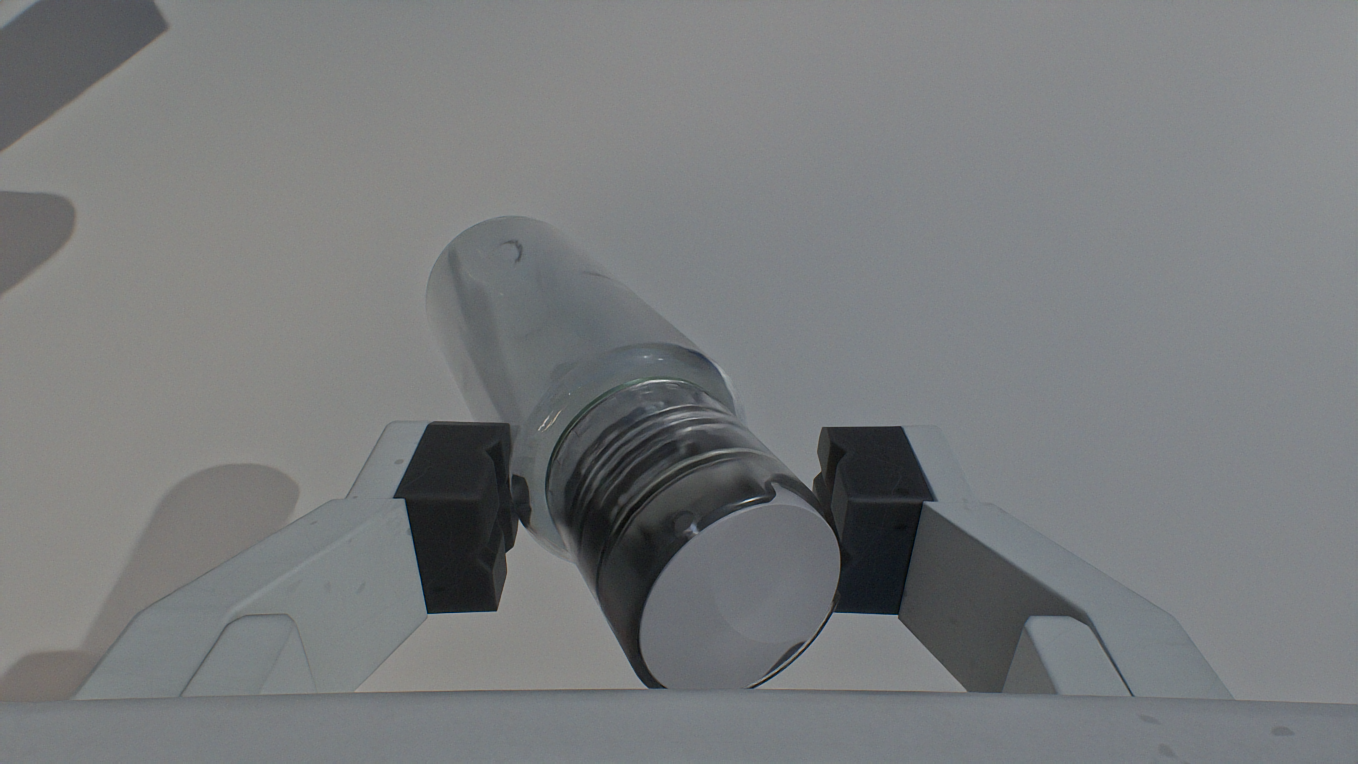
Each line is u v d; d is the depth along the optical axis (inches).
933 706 2.17
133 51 11.73
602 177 11.14
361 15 11.51
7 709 2.16
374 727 2.08
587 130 11.18
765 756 2.00
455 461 3.60
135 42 11.73
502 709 2.14
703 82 11.09
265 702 2.17
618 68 11.19
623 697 2.18
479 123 11.31
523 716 2.11
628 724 2.09
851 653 10.57
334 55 11.51
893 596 3.73
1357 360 10.28
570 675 10.84
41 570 11.47
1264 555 10.25
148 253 11.58
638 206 11.08
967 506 3.39
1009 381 10.58
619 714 2.12
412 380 11.21
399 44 11.45
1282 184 10.45
